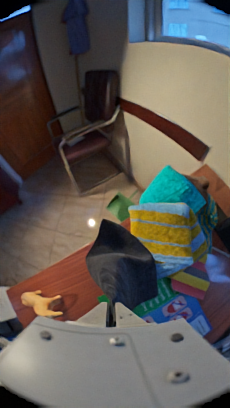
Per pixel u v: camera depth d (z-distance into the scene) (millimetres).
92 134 992
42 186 1340
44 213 1180
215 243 311
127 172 1287
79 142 943
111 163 1454
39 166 1456
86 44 386
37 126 1073
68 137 678
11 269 887
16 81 502
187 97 347
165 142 634
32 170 1399
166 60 266
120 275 166
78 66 720
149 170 943
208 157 449
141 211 323
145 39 262
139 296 211
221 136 336
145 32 213
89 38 343
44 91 816
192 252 273
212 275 267
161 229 290
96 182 1333
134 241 291
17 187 1265
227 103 227
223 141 340
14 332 429
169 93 399
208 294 241
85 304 252
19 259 947
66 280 281
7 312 382
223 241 304
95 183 1327
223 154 372
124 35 236
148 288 230
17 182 1297
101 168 1422
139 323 64
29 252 989
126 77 503
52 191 1301
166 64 285
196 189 310
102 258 205
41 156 1387
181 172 660
